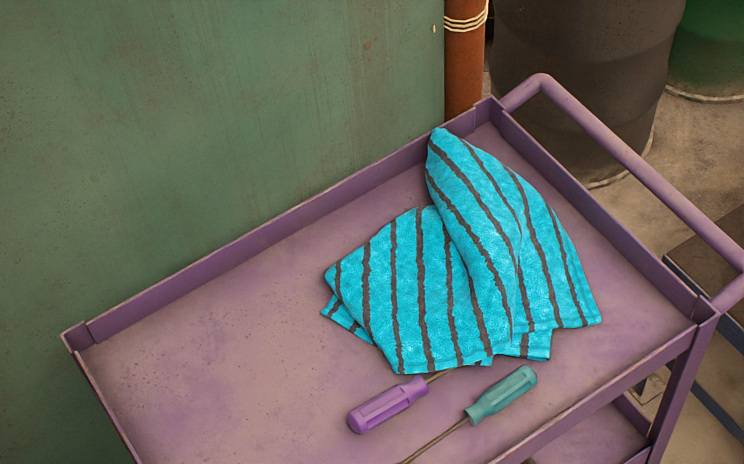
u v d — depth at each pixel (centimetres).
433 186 126.5
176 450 113.1
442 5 130.5
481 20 133.1
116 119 112.4
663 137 228.5
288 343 119.9
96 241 123.7
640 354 116.3
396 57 132.3
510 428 112.2
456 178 124.1
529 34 192.6
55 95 105.5
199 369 118.7
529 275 119.5
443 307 117.2
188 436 114.0
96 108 109.7
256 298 123.7
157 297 121.8
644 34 188.5
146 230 127.5
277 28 116.9
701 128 229.3
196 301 124.0
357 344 119.3
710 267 159.3
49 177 112.6
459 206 121.4
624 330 118.2
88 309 131.5
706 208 216.9
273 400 115.9
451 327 115.8
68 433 147.7
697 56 224.4
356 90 132.3
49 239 119.0
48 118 107.0
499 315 114.4
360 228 128.7
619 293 121.0
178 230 131.0
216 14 110.3
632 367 110.5
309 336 120.3
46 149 109.6
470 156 126.5
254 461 111.8
